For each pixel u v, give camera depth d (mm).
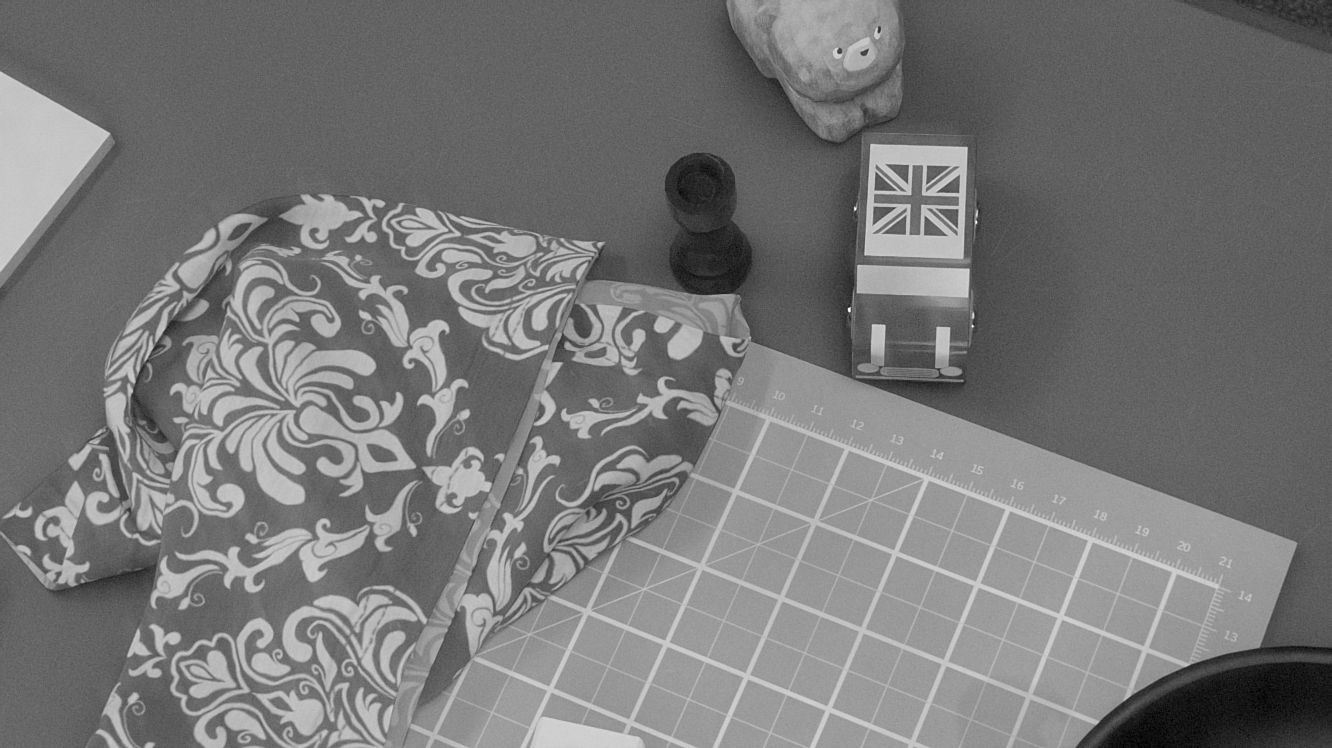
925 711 698
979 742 693
